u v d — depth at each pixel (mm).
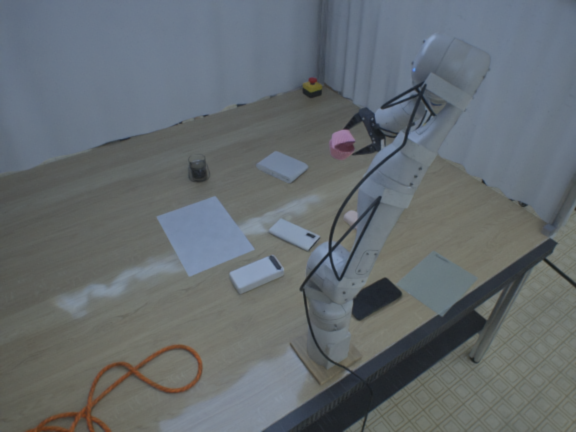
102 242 1322
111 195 1497
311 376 998
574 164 1267
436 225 1394
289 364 1020
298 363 1023
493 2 1308
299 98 2068
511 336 1990
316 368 1000
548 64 1241
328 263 815
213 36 1754
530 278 2258
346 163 1656
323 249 837
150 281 1208
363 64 1902
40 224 1381
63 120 1605
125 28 1546
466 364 1882
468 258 1285
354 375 1003
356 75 1949
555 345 1953
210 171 1609
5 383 972
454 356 1912
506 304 1606
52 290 1179
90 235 1345
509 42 1302
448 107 678
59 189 1520
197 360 1018
